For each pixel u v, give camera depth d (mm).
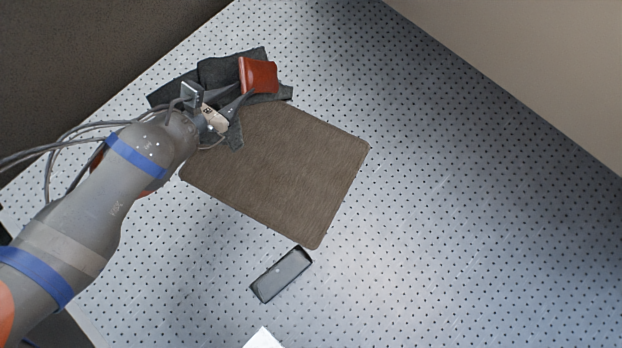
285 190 957
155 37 1636
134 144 567
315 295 880
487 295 876
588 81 838
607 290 876
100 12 1496
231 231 929
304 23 1127
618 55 745
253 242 920
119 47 1573
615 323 852
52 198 959
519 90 1011
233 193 956
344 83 1060
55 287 489
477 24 953
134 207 950
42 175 979
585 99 878
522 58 927
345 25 1123
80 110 1567
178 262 906
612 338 842
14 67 1400
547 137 1003
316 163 980
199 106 685
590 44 772
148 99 1044
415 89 1052
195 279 893
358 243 917
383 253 909
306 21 1129
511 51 937
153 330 857
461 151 997
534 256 904
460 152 991
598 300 869
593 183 961
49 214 519
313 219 933
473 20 953
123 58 1594
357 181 968
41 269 480
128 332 855
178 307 873
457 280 888
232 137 994
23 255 480
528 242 915
